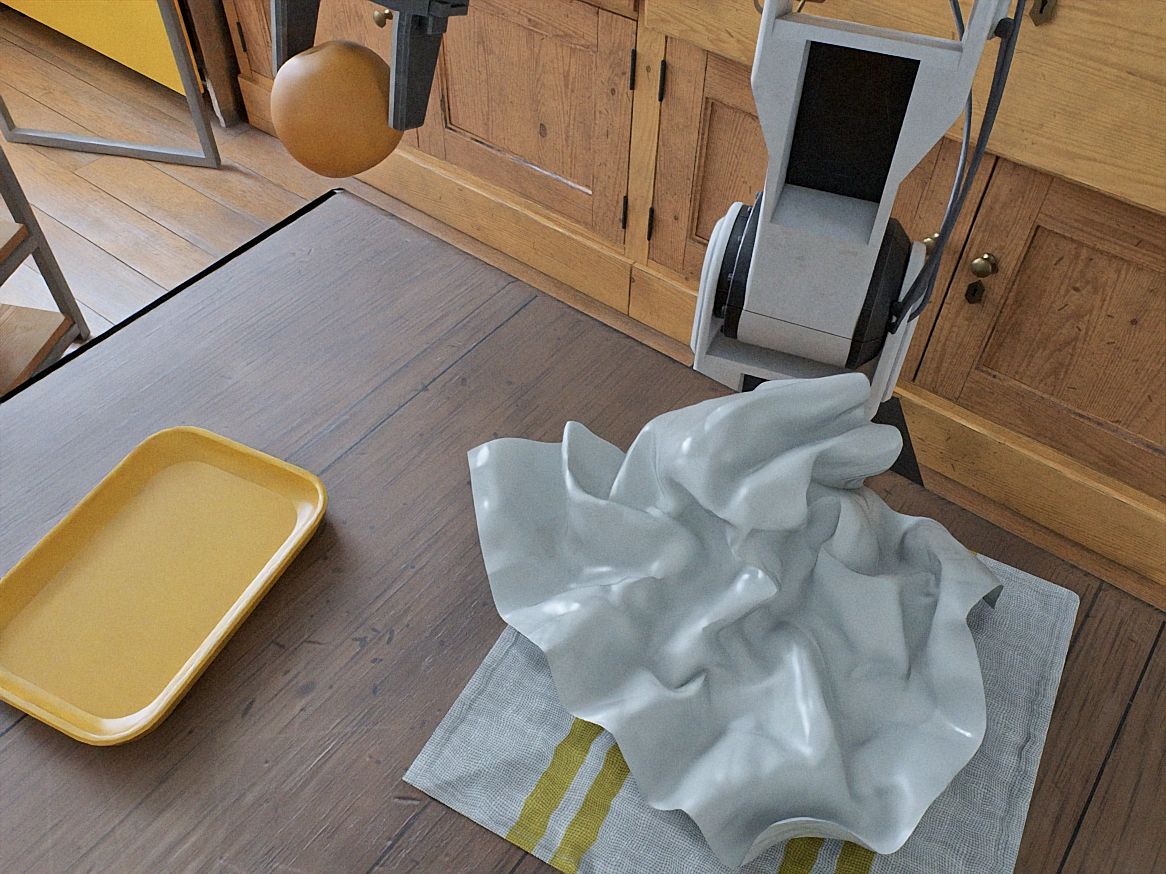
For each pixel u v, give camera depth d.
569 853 0.366
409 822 0.373
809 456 0.396
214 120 2.271
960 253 1.360
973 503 1.571
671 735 0.385
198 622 0.424
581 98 1.626
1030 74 1.108
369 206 0.630
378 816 0.375
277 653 0.419
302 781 0.383
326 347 0.542
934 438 1.571
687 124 1.512
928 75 0.716
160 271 1.915
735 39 1.310
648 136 1.573
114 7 2.103
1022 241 1.292
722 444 0.404
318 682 0.411
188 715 0.400
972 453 1.541
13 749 0.390
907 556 0.431
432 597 0.438
